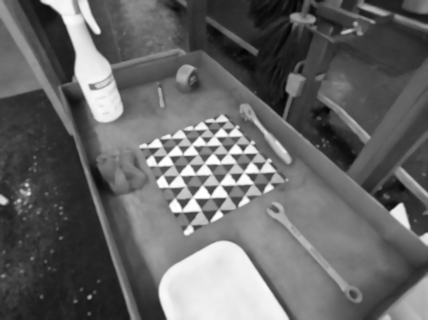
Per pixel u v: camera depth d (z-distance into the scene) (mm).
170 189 530
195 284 407
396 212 917
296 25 1537
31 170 1536
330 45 1058
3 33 2775
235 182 547
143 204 506
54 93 1487
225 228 477
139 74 768
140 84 789
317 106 2046
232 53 2611
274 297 401
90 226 1305
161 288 377
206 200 515
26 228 1289
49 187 1458
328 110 1944
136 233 465
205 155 596
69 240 1253
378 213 459
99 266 1175
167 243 454
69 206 1379
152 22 3105
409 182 1418
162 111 703
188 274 407
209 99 746
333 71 2428
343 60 2583
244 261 408
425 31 2955
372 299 403
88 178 471
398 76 2400
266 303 371
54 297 1086
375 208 461
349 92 2196
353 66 2506
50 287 1111
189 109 712
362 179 1008
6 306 1062
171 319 352
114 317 1043
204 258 412
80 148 533
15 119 1842
